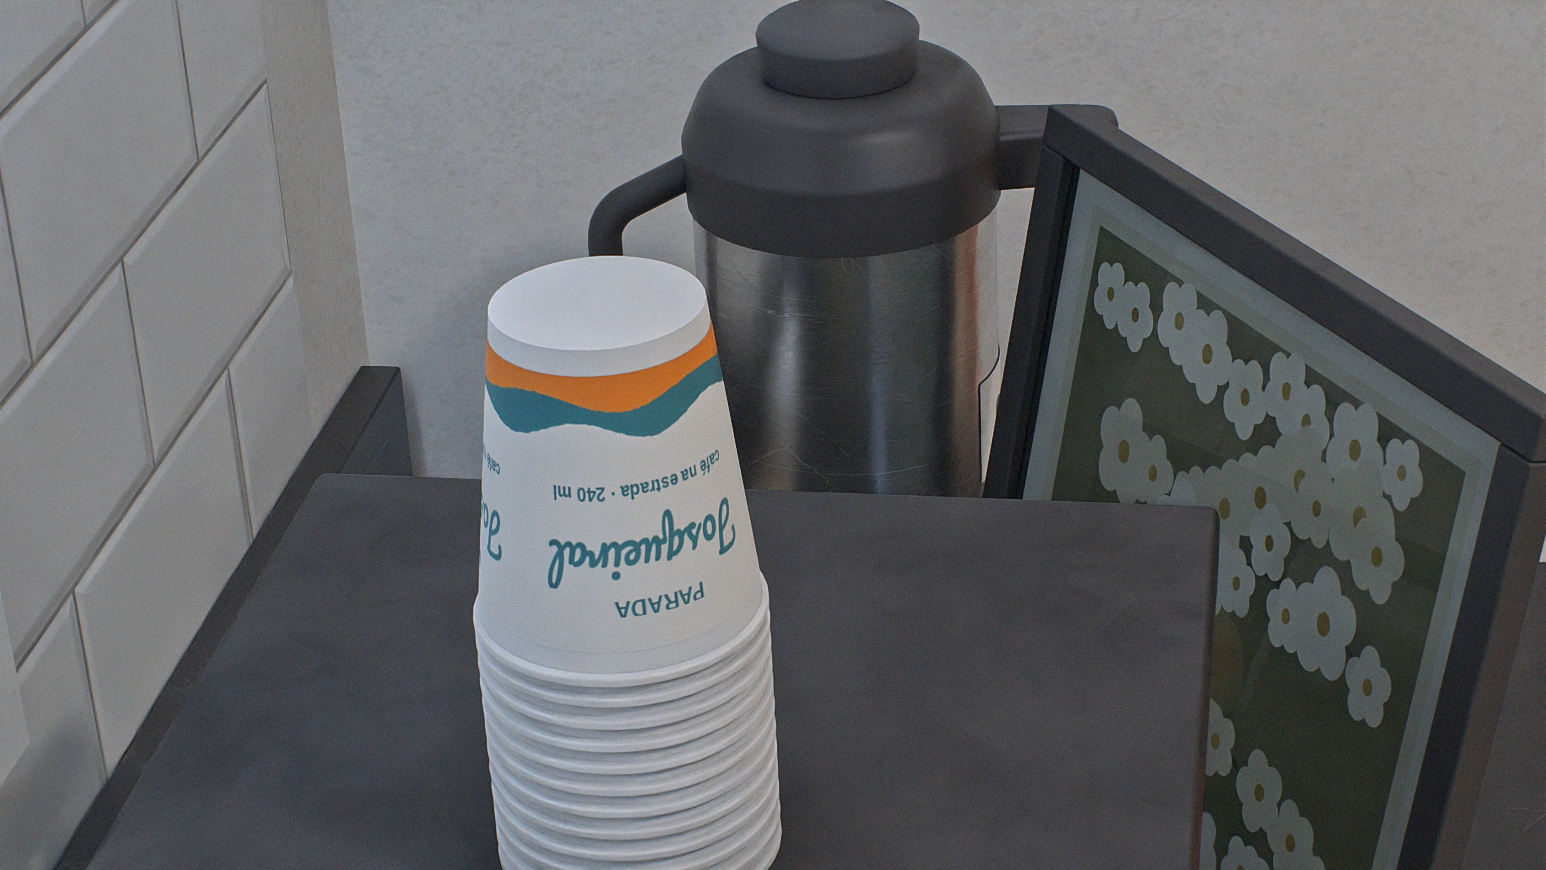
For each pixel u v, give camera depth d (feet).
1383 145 5.289
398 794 2.920
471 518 3.389
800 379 4.390
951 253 4.345
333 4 5.010
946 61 4.415
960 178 4.292
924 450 4.457
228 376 4.601
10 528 3.818
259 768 2.970
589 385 2.511
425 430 5.387
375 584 3.272
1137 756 2.920
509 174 5.176
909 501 3.378
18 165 3.803
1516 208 5.368
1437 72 5.234
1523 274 5.430
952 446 4.487
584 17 5.058
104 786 4.159
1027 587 3.205
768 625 2.711
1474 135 5.295
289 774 2.959
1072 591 3.193
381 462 5.136
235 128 4.592
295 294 4.903
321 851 2.843
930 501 3.376
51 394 3.933
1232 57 5.189
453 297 5.273
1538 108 5.281
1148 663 3.064
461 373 5.342
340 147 5.110
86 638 4.079
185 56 4.371
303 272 4.939
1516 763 4.547
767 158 4.253
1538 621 4.893
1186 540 3.275
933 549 3.283
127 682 4.232
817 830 2.837
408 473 5.299
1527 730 4.622
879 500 3.383
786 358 4.382
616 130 5.155
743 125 4.279
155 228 4.279
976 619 3.153
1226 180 5.295
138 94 4.196
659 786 2.659
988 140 4.343
